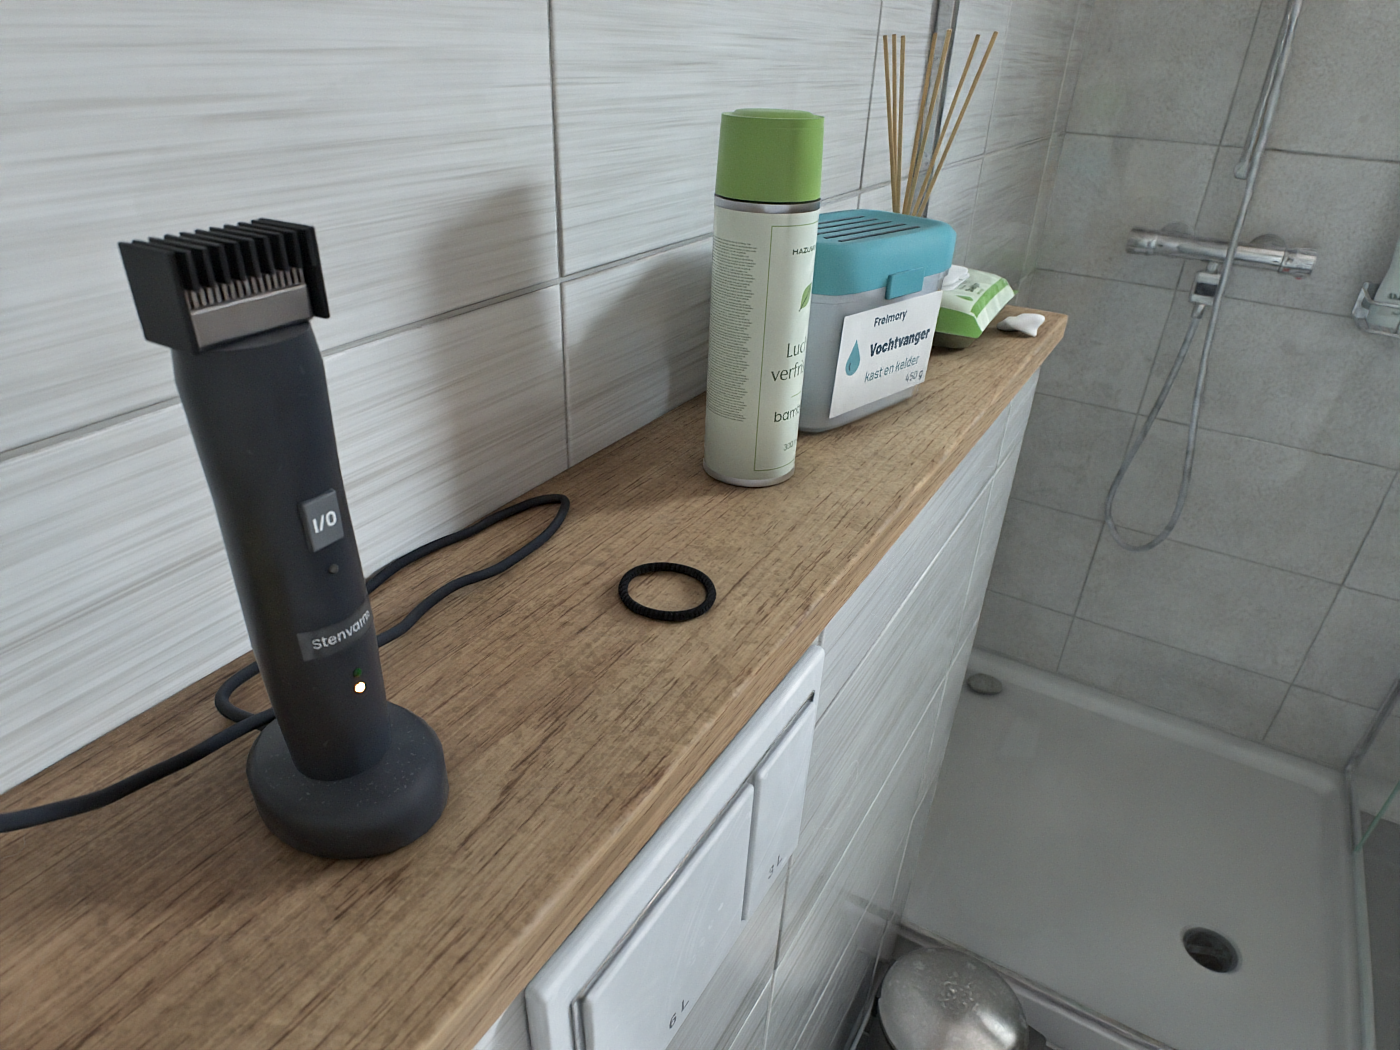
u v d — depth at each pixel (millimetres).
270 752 290
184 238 200
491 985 249
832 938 857
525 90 415
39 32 244
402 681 357
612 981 330
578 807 301
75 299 274
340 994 239
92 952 247
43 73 248
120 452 301
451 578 426
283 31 306
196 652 351
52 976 240
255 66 301
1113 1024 1303
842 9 673
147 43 269
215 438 215
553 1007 303
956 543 788
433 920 261
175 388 312
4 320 259
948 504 702
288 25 307
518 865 279
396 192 369
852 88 732
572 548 453
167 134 283
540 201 448
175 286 190
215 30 286
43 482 282
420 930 257
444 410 433
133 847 280
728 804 401
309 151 329
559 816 298
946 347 772
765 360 478
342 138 339
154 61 273
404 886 271
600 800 304
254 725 306
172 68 278
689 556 449
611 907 328
